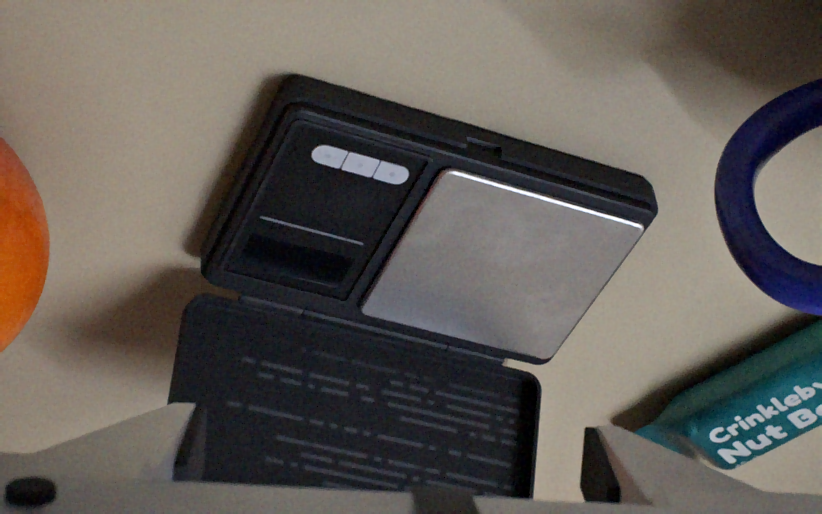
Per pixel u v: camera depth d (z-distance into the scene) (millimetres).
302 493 208
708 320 542
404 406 519
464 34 452
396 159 463
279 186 467
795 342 540
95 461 225
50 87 453
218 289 514
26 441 557
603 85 468
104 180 478
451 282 497
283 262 488
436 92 465
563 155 483
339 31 447
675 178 496
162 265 504
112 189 481
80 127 464
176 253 501
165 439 258
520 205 477
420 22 448
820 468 603
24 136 464
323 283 496
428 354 524
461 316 508
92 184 479
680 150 488
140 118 463
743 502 225
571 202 479
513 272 496
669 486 246
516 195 474
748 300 536
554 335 517
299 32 447
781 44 463
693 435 552
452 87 464
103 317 518
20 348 525
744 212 409
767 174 498
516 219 480
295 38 448
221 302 499
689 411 552
